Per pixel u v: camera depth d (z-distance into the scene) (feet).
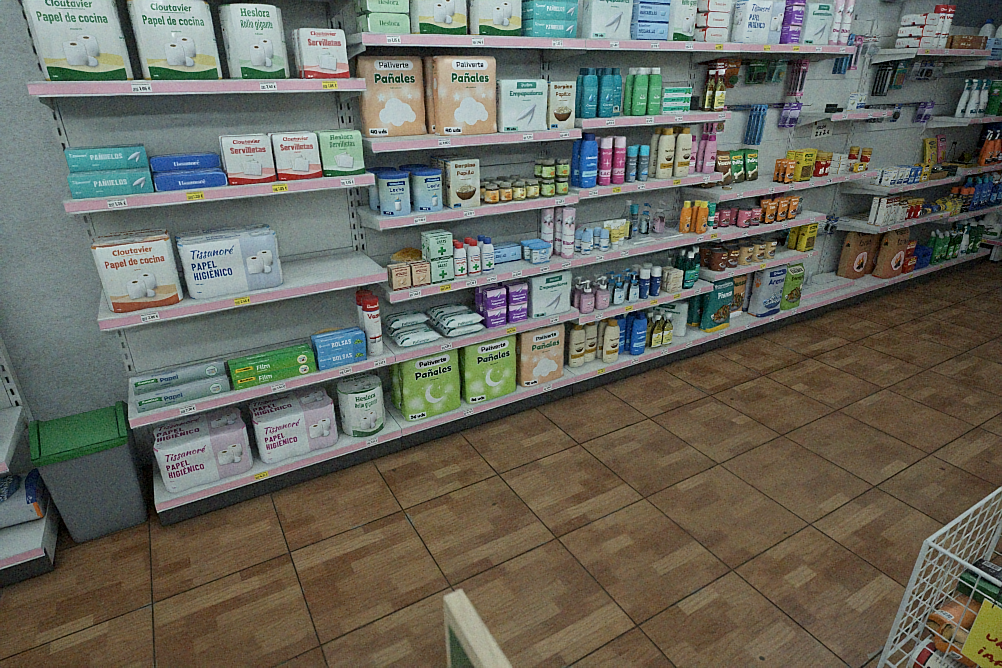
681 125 11.053
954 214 15.610
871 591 6.533
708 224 10.846
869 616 6.233
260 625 6.178
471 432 9.481
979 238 16.846
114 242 6.324
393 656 5.840
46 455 6.774
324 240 8.371
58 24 5.455
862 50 12.856
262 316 8.298
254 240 6.879
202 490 7.514
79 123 6.526
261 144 6.658
